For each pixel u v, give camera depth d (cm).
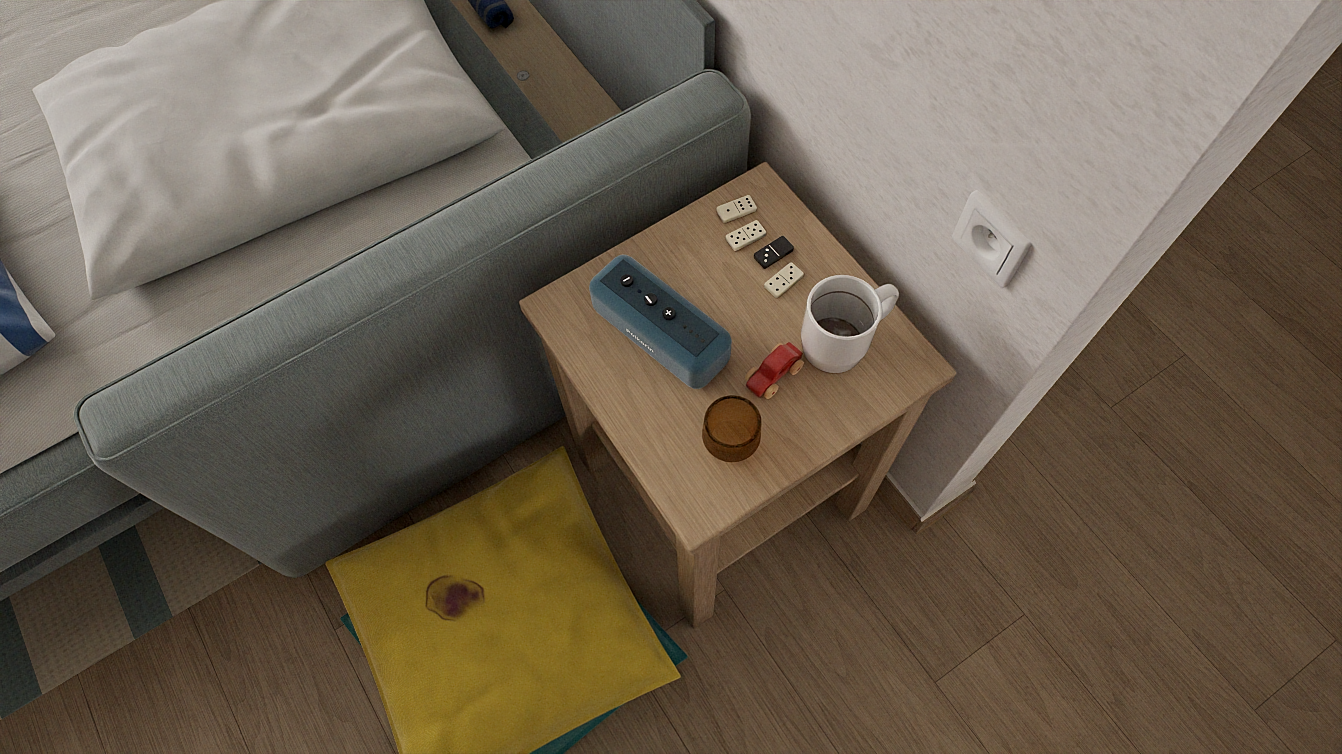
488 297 115.1
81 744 143.0
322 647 148.5
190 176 121.3
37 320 117.9
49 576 154.3
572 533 132.1
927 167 97.4
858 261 122.1
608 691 125.2
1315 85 194.0
